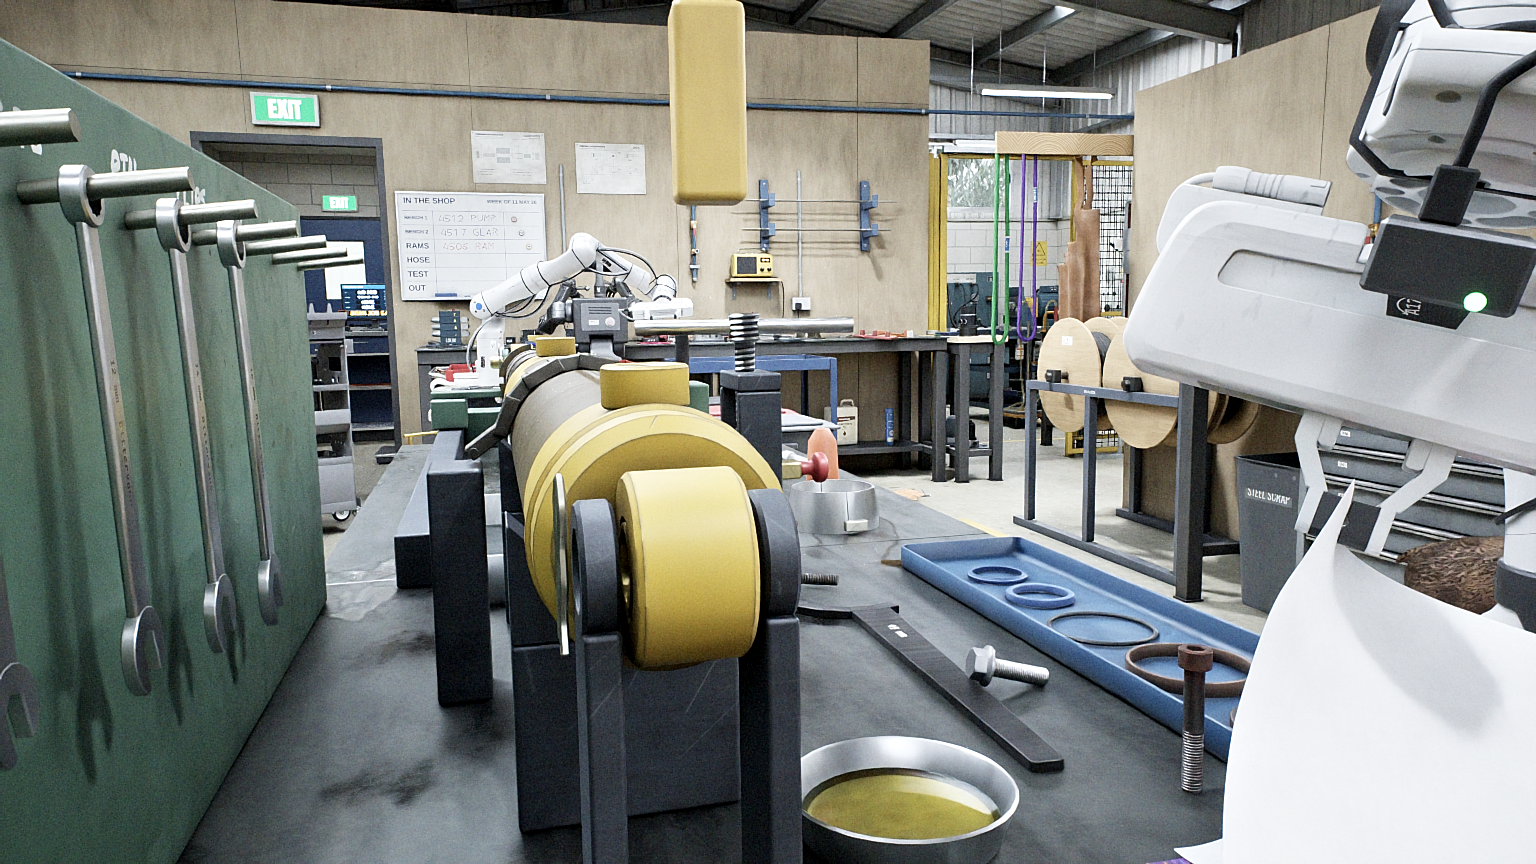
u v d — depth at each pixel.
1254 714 0.368
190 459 0.527
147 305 0.474
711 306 6.604
